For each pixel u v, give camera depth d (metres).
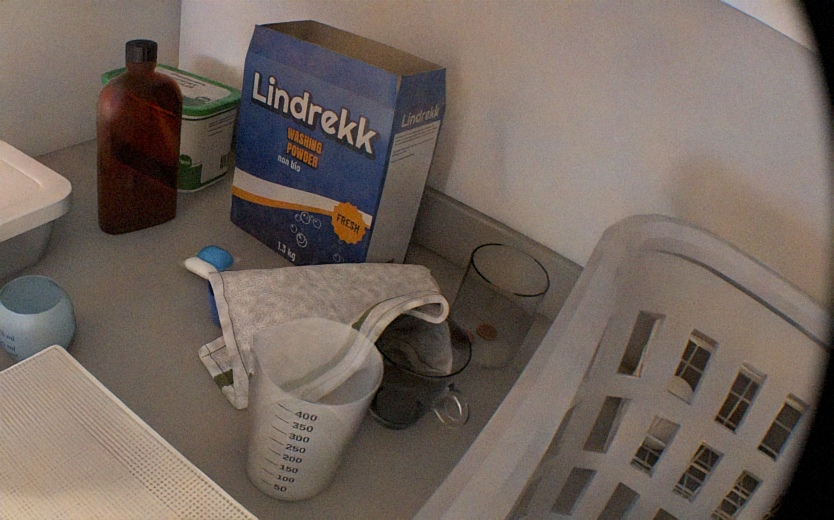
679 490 0.349
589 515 0.311
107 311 0.573
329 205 0.578
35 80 0.788
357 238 0.561
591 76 0.472
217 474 0.420
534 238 0.580
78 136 0.880
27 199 0.575
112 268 0.631
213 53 0.876
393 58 0.565
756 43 0.310
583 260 0.537
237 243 0.679
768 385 0.206
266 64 0.590
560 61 0.494
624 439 0.289
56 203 0.578
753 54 0.317
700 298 0.244
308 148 0.578
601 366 0.279
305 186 0.597
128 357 0.522
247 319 0.499
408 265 0.566
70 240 0.671
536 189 0.562
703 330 0.244
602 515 0.354
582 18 0.457
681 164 0.417
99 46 0.830
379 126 0.502
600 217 0.508
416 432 0.451
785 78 0.293
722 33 0.339
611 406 0.455
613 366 0.280
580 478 0.390
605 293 0.191
